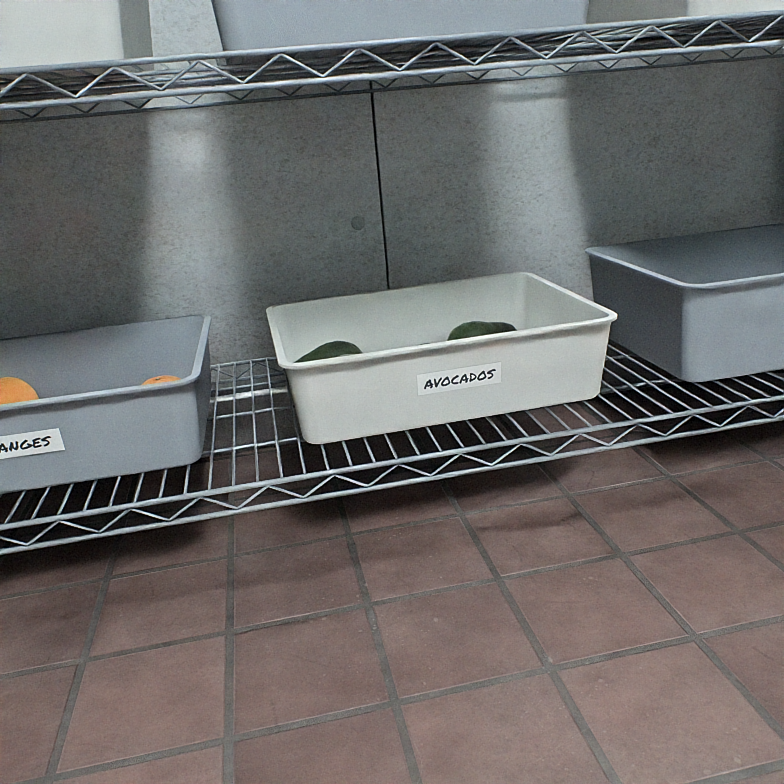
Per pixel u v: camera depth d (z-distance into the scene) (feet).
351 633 2.563
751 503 3.129
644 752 2.002
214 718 2.248
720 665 2.276
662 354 3.171
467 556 2.940
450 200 3.887
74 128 3.428
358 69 3.164
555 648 2.408
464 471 2.685
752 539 2.884
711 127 4.039
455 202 3.896
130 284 3.707
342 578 2.872
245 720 2.230
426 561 2.932
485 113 3.775
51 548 3.270
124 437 2.601
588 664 2.328
